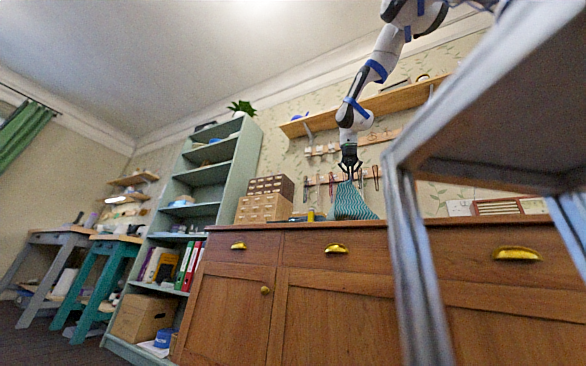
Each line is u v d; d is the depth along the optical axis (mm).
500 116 280
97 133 3229
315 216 1180
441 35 1509
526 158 357
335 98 1756
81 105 2932
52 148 2772
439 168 370
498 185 379
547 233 538
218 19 1748
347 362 608
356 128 882
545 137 307
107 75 2402
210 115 2757
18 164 2499
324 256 793
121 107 2887
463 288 554
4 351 1167
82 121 3080
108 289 1884
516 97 252
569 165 363
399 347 568
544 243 533
